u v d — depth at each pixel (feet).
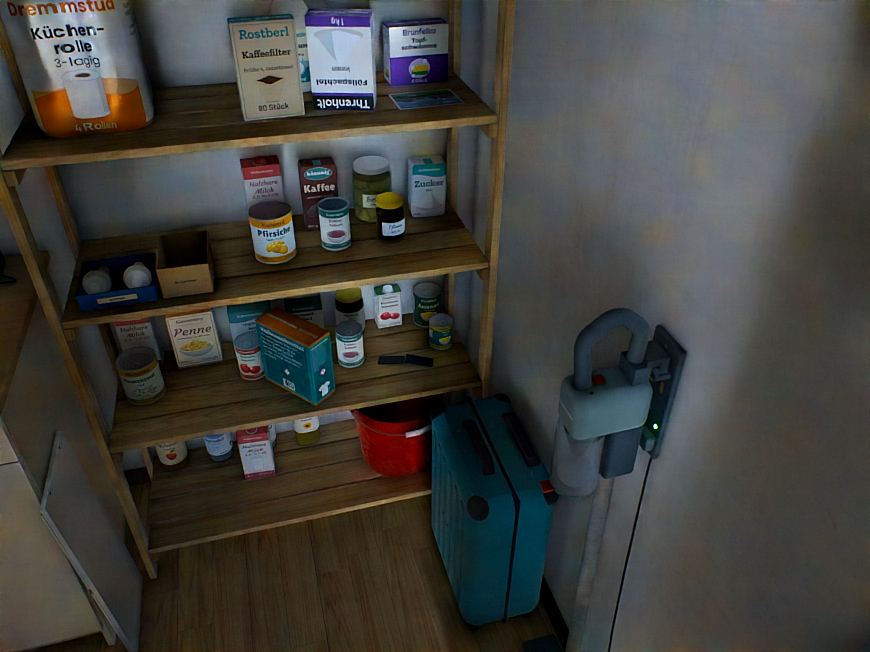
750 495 3.282
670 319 3.707
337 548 6.886
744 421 3.239
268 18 4.474
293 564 6.737
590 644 5.559
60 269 5.967
